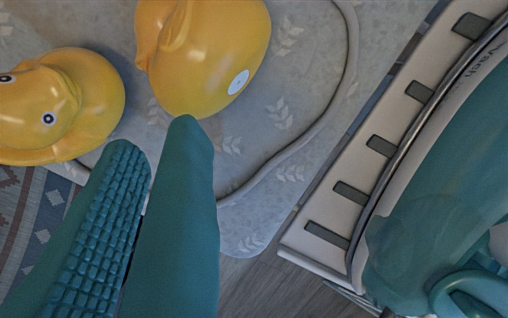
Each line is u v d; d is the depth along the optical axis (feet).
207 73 0.453
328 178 0.807
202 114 0.536
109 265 0.253
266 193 0.767
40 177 4.384
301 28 0.610
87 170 0.774
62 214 4.620
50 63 0.533
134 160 0.328
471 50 0.628
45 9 0.642
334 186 0.812
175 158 0.244
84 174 0.768
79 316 0.214
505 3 0.627
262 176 0.725
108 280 0.243
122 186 0.300
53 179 4.377
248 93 0.671
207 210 0.239
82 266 0.224
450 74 0.652
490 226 0.524
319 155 0.714
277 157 0.703
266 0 0.596
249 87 0.665
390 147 0.744
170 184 0.222
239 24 0.437
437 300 0.561
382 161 0.774
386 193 0.734
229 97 0.538
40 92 0.471
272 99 0.671
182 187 0.219
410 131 0.710
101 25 0.643
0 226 4.801
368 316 4.883
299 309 4.959
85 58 0.558
